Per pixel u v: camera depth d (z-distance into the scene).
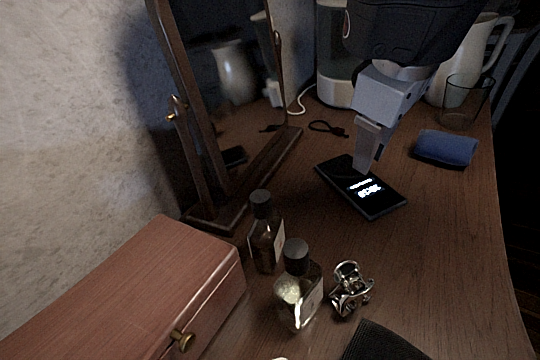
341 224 0.433
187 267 0.301
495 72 1.383
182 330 0.271
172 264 0.306
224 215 0.442
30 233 0.321
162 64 0.418
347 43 0.273
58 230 0.341
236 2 0.403
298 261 0.265
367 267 0.375
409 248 0.392
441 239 0.399
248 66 0.444
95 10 0.330
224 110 0.403
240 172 0.454
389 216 0.438
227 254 0.310
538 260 1.343
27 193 0.310
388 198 0.452
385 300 0.340
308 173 0.532
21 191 0.306
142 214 0.441
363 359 0.257
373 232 0.417
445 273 0.360
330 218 0.444
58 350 0.255
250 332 0.325
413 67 0.274
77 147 0.338
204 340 0.306
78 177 0.346
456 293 0.341
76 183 0.346
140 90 0.395
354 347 0.264
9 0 0.283
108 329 0.260
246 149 0.462
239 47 0.419
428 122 0.633
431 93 0.665
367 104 0.307
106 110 0.359
